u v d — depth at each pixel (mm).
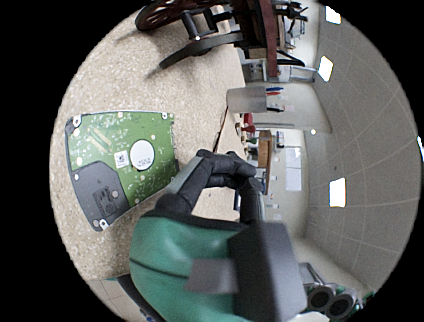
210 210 198
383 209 432
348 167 1407
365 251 487
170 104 89
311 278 954
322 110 2099
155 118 70
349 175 1365
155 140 74
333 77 1213
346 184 1444
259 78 2901
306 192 3397
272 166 3961
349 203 1267
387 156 435
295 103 2333
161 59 55
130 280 150
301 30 813
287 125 2235
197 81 122
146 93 58
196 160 73
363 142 938
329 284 121
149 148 70
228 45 198
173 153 97
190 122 127
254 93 218
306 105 2245
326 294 88
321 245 1832
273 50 59
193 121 133
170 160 94
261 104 230
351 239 925
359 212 942
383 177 520
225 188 279
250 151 524
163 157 85
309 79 2214
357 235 818
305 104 2260
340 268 794
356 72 516
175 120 101
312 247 2053
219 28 121
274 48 57
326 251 1529
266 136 1468
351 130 1219
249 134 571
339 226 1403
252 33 59
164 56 56
